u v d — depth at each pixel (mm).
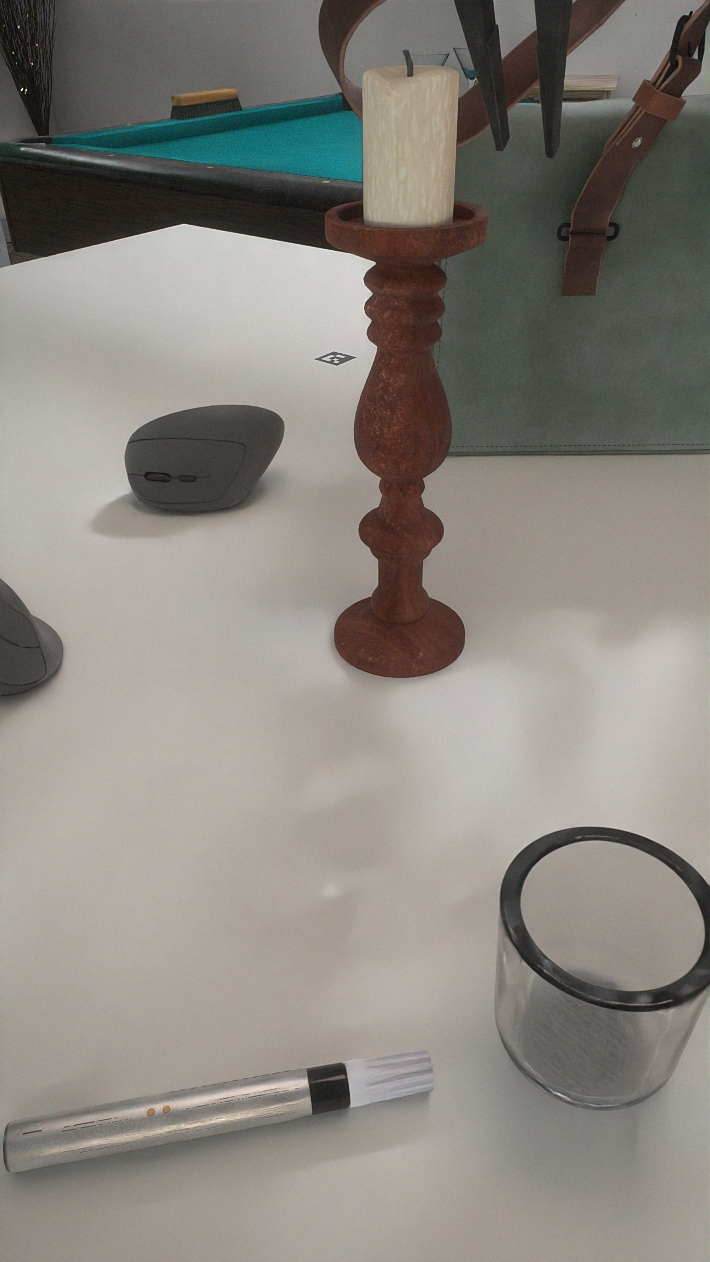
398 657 503
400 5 3763
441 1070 323
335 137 2394
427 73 358
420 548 476
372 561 606
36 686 503
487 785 436
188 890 388
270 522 651
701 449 732
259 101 4396
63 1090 319
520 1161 297
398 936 368
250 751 458
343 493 686
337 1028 336
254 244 1342
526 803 426
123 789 438
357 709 483
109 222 1977
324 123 2632
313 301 1099
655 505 663
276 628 544
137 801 431
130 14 4620
